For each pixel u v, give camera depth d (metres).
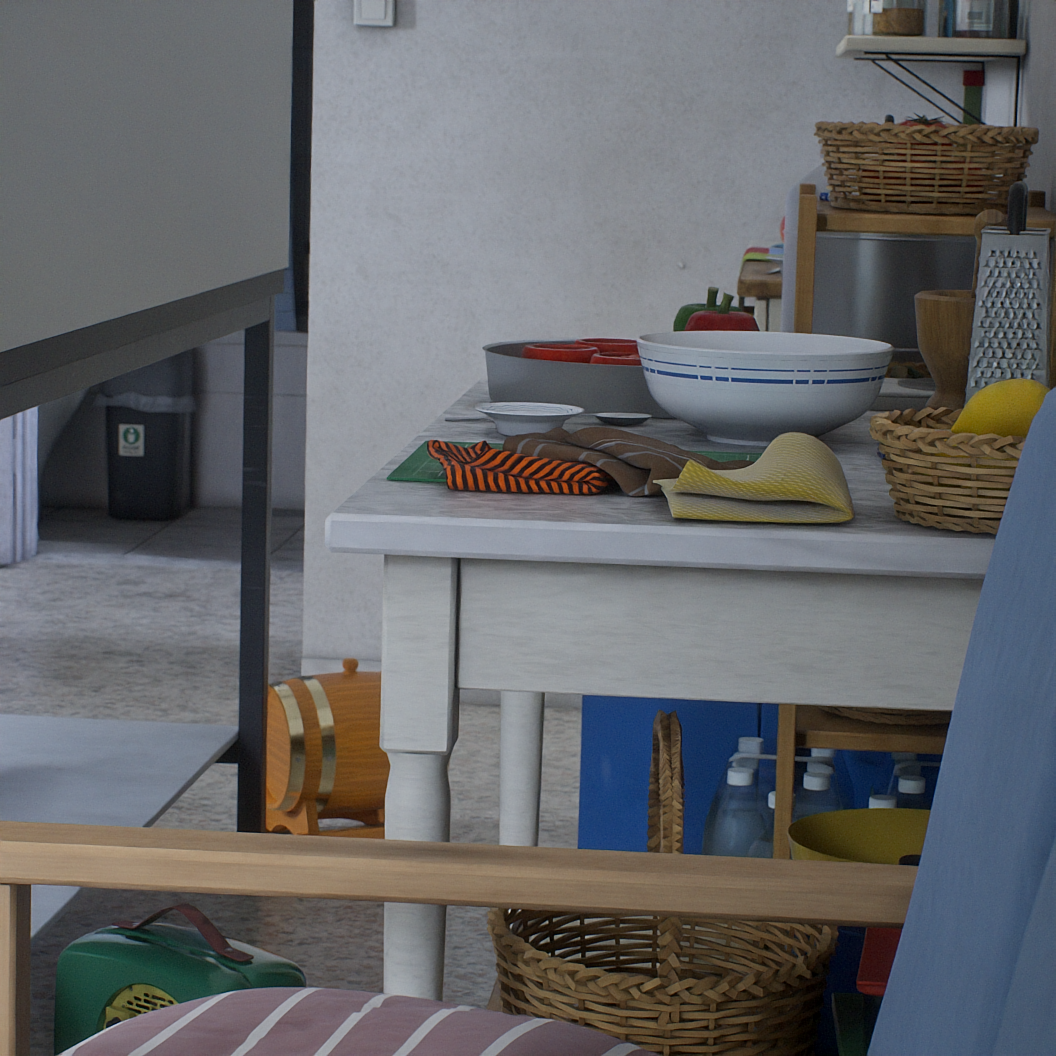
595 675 2.394
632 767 4.023
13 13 2.850
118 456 7.880
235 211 3.879
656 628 2.384
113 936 3.255
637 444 2.517
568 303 5.592
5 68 2.832
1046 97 3.976
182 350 3.687
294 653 6.143
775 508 2.383
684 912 2.140
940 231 3.429
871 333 3.969
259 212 4.031
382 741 2.405
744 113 5.517
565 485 2.484
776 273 4.521
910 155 3.460
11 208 2.871
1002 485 2.306
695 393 2.826
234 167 3.862
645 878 2.141
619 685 2.393
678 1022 2.467
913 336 3.970
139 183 3.366
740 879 2.137
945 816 1.944
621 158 5.548
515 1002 2.570
